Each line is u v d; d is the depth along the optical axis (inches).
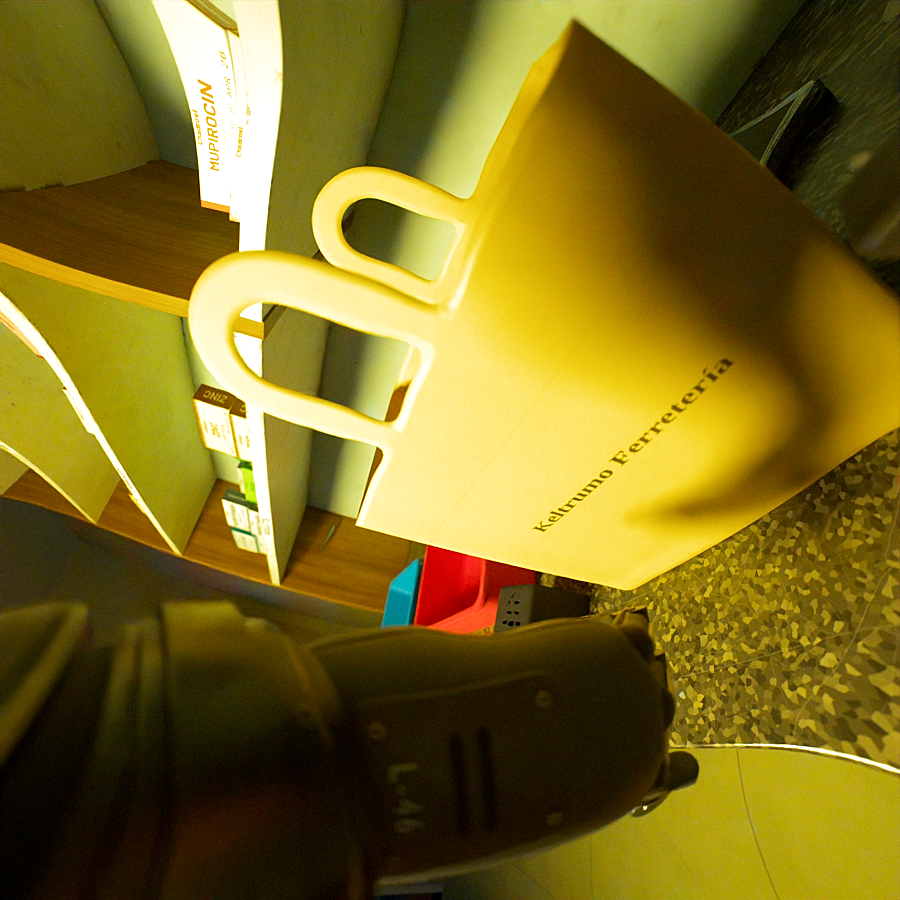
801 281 3.07
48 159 9.10
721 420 4.76
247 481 21.90
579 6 8.43
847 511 4.87
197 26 5.65
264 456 15.29
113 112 10.17
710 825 28.56
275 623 86.04
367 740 2.16
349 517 38.66
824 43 7.35
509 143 5.78
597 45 2.04
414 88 10.52
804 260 2.90
